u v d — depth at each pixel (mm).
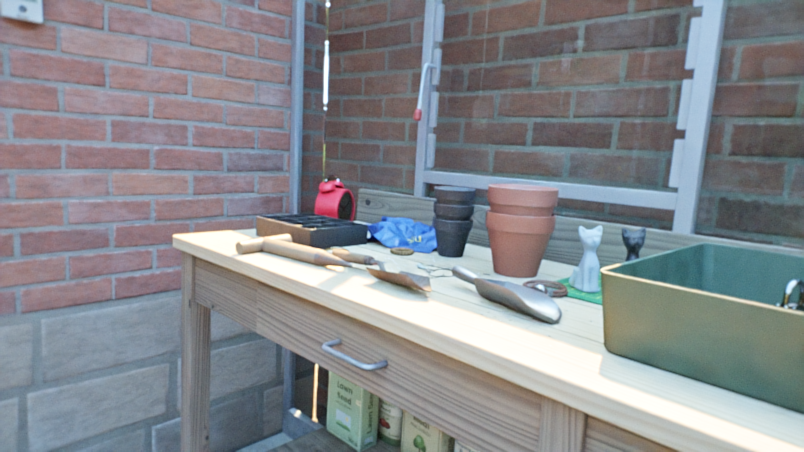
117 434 1659
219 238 1244
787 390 529
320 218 1360
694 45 1008
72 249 1495
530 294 832
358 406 1476
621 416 535
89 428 1596
